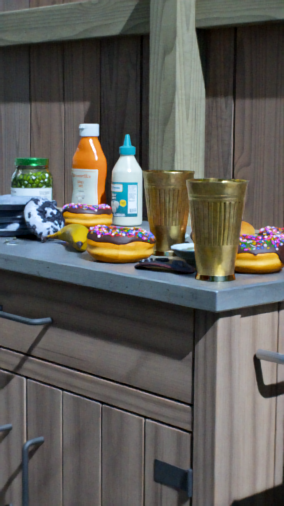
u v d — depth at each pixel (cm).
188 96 208.2
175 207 151.2
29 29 250.9
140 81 227.3
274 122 198.4
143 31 219.2
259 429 133.9
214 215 126.7
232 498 130.7
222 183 125.6
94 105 240.2
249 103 202.9
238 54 204.1
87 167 202.5
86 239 148.3
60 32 241.5
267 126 199.8
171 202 150.8
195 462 130.6
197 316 128.0
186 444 131.9
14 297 159.6
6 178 271.2
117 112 233.9
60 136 251.4
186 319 129.9
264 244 134.5
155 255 153.4
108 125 236.8
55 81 251.0
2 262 157.4
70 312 148.7
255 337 131.4
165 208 151.1
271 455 136.3
